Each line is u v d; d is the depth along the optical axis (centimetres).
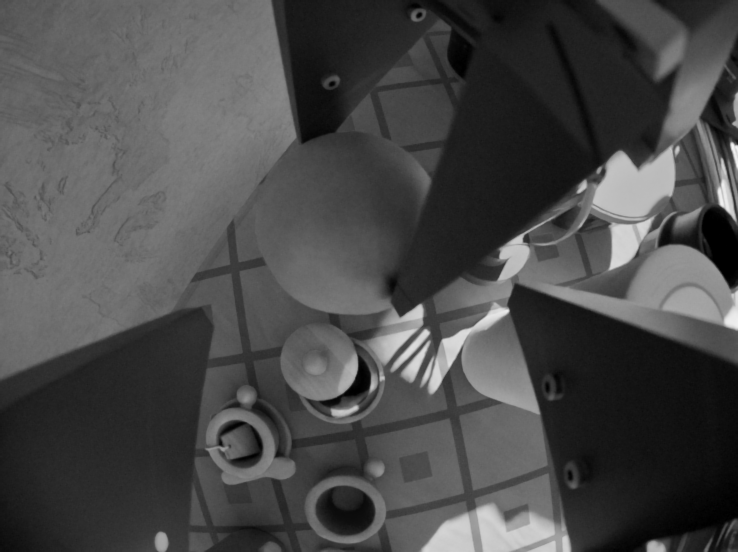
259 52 33.1
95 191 24.9
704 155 30.9
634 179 22.3
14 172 16.1
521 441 26.2
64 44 14.4
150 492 5.5
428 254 7.4
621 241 29.6
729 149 30.6
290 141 50.9
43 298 23.8
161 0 19.0
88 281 29.0
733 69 25.7
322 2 8.6
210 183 40.0
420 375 27.6
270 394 27.5
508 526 24.6
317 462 26.3
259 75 35.7
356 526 22.3
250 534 23.0
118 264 32.3
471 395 27.2
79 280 27.7
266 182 11.9
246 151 42.8
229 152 39.9
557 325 7.4
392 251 11.1
